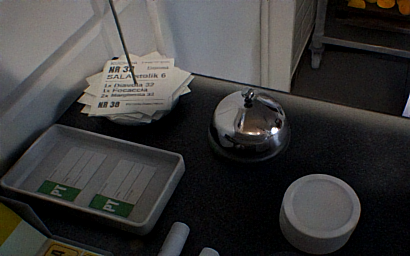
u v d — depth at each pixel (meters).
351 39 1.801
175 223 0.353
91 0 0.466
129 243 0.356
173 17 0.882
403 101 1.843
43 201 0.366
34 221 0.305
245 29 1.379
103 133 0.440
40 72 0.418
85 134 0.416
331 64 2.014
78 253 0.312
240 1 1.266
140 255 0.349
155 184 0.392
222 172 0.406
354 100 1.848
